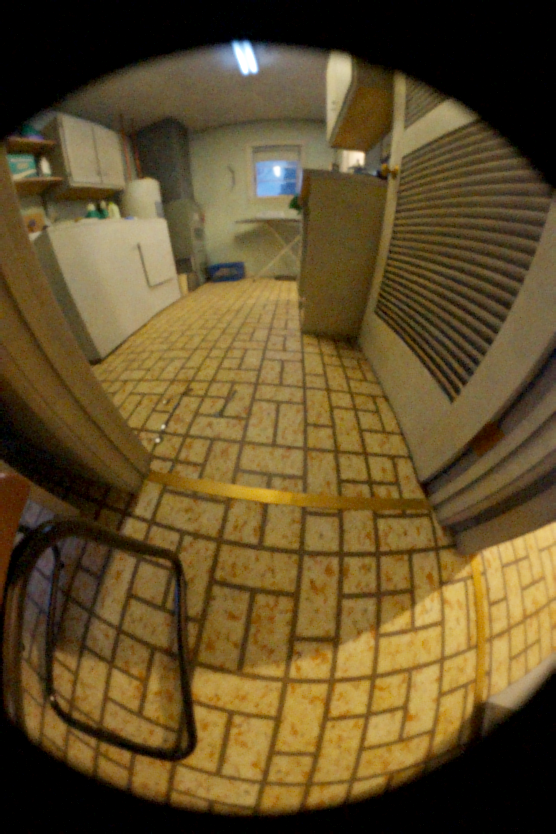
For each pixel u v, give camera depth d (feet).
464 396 1.070
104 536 0.564
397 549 1.270
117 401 2.640
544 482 0.483
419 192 0.890
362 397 2.458
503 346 0.658
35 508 1.494
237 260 8.221
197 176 4.824
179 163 3.599
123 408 2.524
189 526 1.522
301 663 0.817
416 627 0.825
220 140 3.418
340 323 3.412
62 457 1.595
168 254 4.851
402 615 0.920
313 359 3.074
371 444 1.972
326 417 2.248
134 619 0.990
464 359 1.046
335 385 2.627
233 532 1.491
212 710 0.575
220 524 1.535
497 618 0.576
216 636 0.968
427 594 0.970
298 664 0.814
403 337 1.989
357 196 1.626
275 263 8.130
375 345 2.683
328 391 2.546
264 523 1.532
